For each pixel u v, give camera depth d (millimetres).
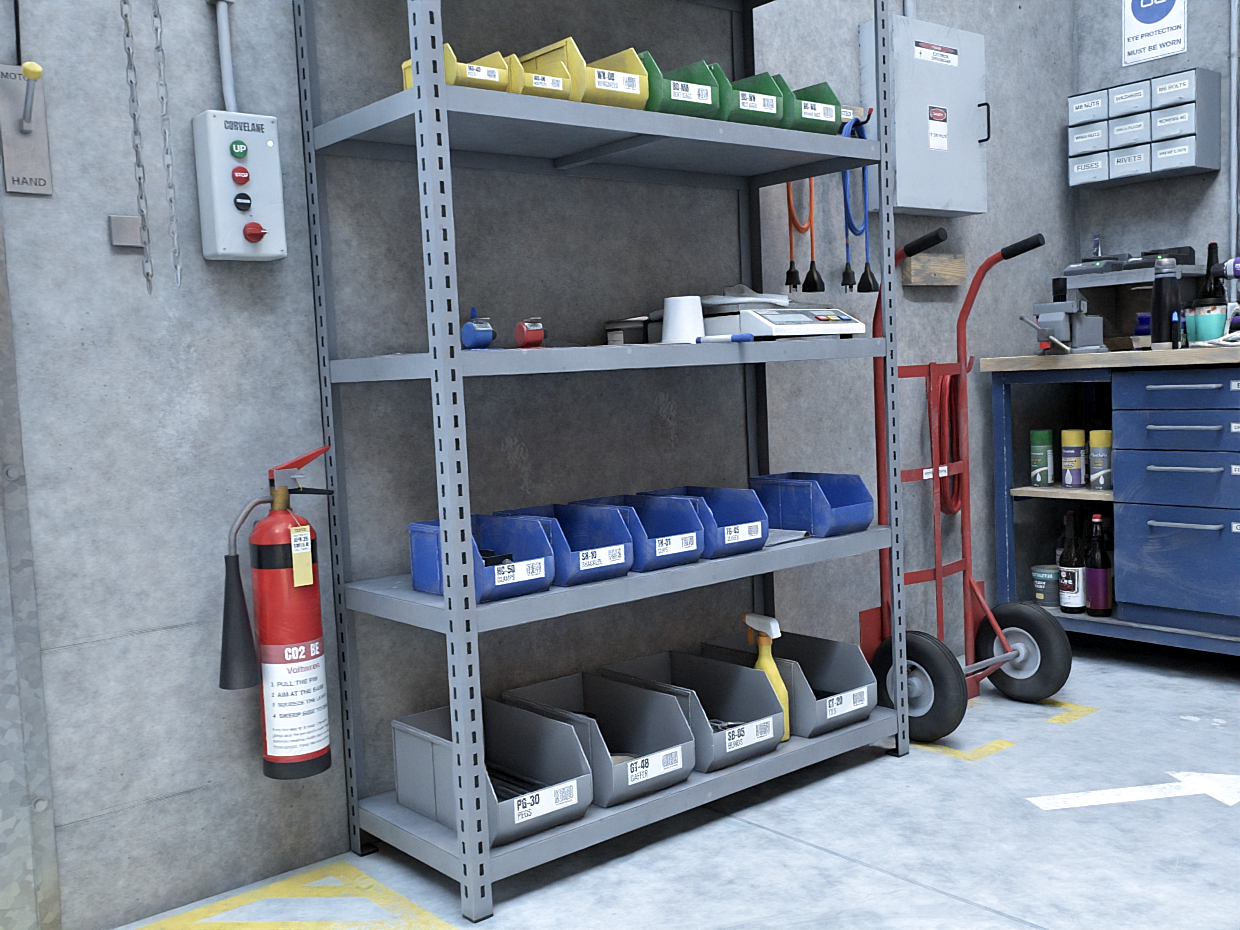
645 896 2110
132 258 2079
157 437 2115
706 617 2985
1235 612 3171
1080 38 3966
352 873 2271
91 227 2036
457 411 1984
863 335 3340
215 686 2194
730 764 2471
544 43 2619
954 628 3655
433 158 1941
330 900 2159
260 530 2131
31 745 1996
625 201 2778
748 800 2546
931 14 3488
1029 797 2493
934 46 3313
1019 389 3841
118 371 2070
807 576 3221
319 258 2261
